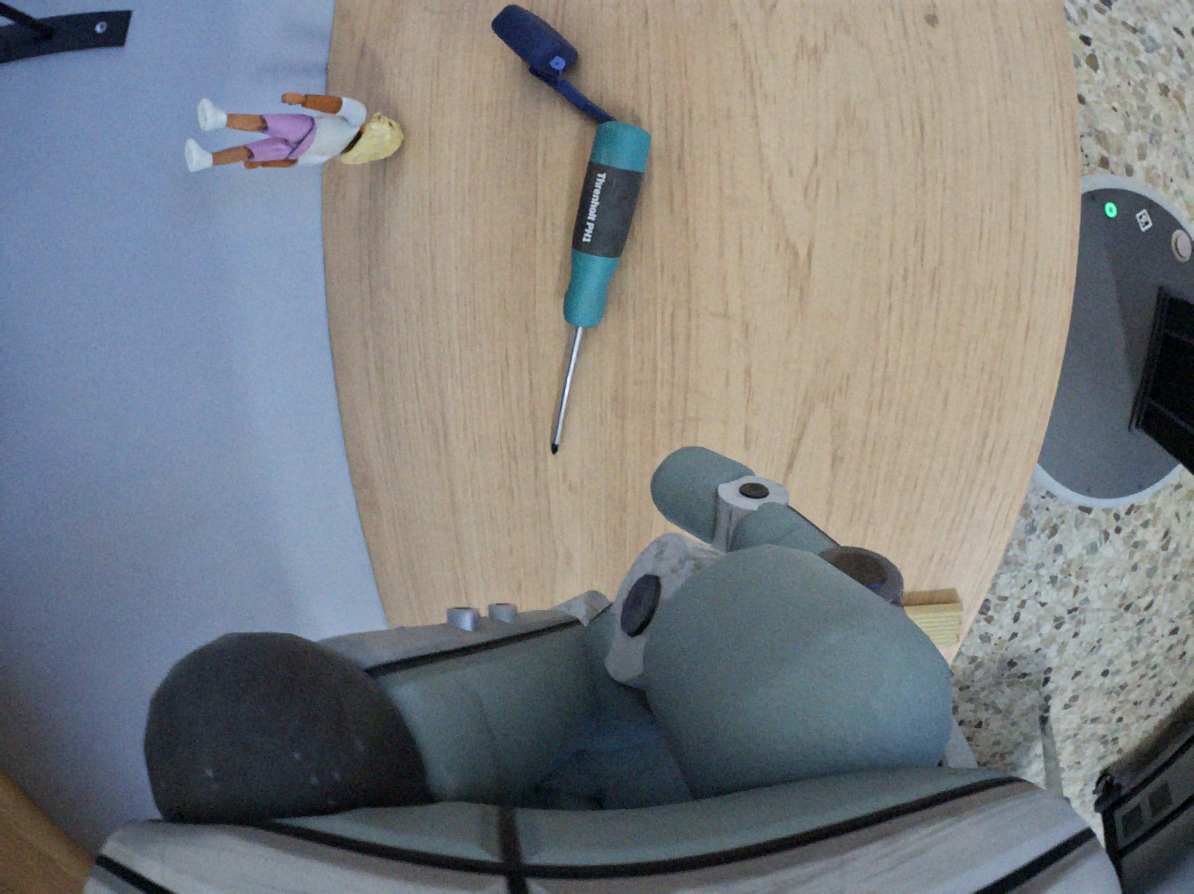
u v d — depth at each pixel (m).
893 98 0.163
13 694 0.110
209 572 0.269
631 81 0.204
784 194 0.200
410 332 0.308
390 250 0.293
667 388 0.255
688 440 0.260
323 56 0.257
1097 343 0.490
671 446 0.265
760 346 0.229
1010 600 0.883
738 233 0.214
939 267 0.183
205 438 0.260
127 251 0.181
